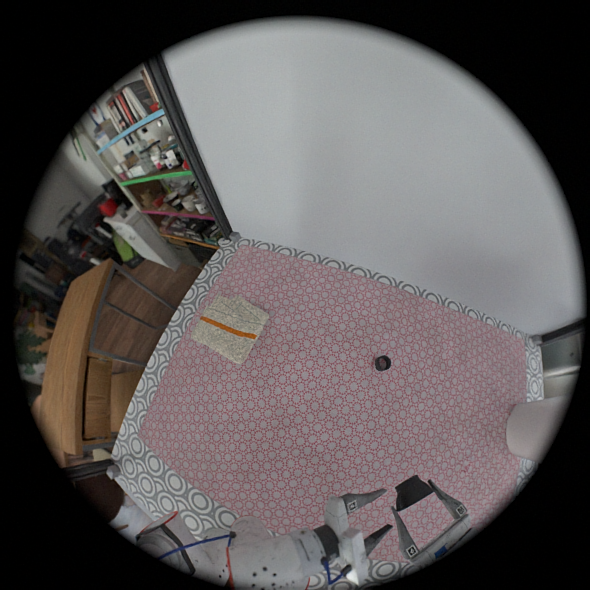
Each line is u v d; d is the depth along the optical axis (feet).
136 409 1.571
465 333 1.731
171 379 1.741
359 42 0.414
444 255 1.495
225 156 1.441
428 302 1.956
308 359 1.782
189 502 1.121
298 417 1.537
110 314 5.712
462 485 0.990
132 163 2.690
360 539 0.446
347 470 1.269
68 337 1.712
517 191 0.655
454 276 1.634
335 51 0.496
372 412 1.500
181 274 6.220
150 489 1.138
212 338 1.826
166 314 5.472
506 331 1.655
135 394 1.655
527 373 1.351
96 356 1.836
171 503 1.091
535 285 1.053
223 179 1.729
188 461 1.336
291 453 1.385
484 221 0.994
